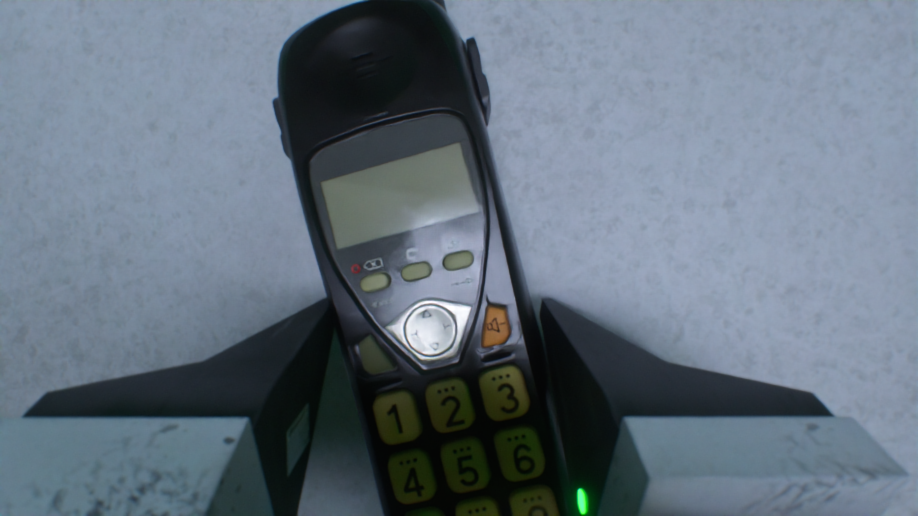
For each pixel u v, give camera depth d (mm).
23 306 170
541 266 151
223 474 66
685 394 85
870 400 141
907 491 140
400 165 126
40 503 62
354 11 126
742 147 145
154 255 164
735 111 145
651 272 147
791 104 143
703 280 146
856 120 141
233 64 161
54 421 73
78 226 167
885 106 140
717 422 76
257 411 79
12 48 170
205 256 162
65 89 168
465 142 124
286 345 102
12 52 170
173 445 70
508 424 121
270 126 160
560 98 150
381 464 124
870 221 141
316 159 128
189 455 69
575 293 150
